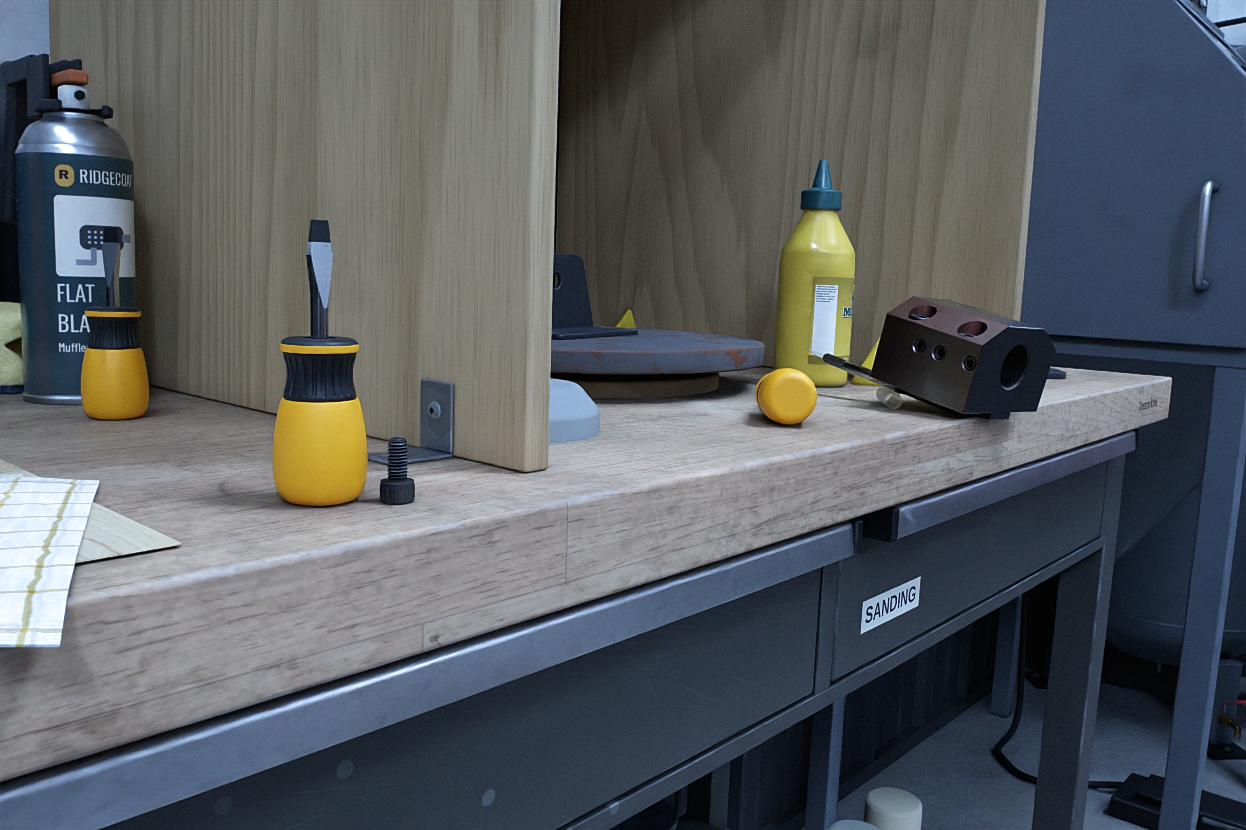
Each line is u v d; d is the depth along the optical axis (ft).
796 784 6.001
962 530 2.529
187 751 0.960
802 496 1.704
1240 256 3.974
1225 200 3.994
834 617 2.081
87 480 1.260
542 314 1.414
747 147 3.246
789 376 1.941
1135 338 4.264
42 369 1.910
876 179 2.953
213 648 0.942
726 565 1.608
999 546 2.735
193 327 2.078
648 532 1.406
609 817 1.604
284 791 1.150
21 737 0.822
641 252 3.581
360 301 1.664
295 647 1.008
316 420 1.166
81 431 1.640
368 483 1.329
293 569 0.996
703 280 3.408
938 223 2.837
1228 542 4.120
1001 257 2.725
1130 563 7.225
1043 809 3.713
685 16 3.369
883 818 3.712
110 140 1.919
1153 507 5.097
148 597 0.890
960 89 2.762
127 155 1.961
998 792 6.468
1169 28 4.076
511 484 1.355
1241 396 4.046
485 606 1.194
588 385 2.304
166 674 0.910
